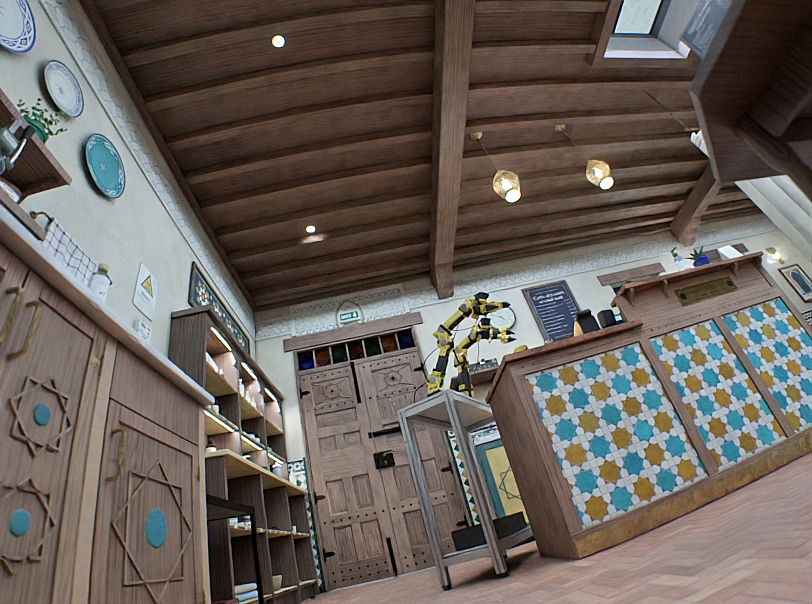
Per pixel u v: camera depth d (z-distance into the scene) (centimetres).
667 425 162.2
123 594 71.9
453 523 318.0
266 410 370.5
